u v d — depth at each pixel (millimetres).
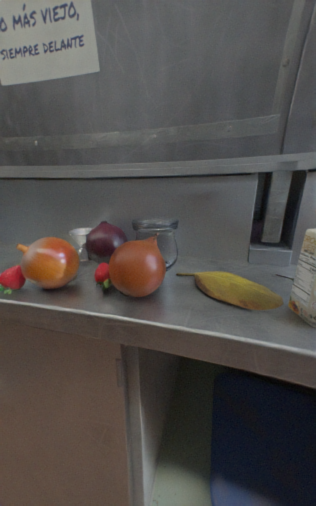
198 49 356
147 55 377
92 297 319
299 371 225
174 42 362
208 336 243
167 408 602
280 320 262
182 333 251
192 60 362
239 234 431
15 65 444
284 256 409
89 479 424
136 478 419
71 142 458
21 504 511
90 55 401
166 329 255
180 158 409
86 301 309
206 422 590
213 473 472
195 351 253
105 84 408
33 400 405
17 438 452
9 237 602
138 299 310
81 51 403
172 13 354
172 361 634
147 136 413
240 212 419
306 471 485
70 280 344
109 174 442
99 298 316
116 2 370
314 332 243
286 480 470
